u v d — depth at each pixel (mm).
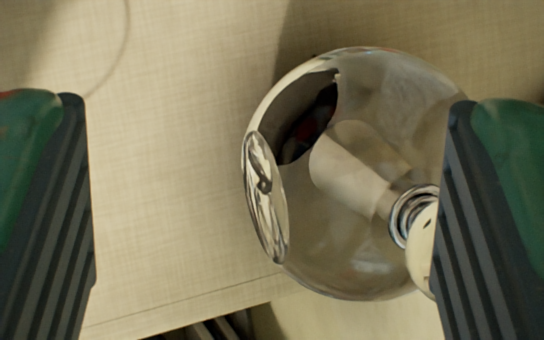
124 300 385
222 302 398
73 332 116
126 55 357
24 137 110
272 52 374
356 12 380
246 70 373
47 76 350
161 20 357
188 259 388
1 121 112
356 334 997
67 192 111
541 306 91
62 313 110
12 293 91
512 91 412
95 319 383
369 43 385
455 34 396
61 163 111
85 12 348
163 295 389
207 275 393
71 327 116
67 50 350
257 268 399
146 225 378
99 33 352
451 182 121
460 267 113
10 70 346
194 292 393
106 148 365
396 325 897
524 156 109
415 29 390
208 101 372
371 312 946
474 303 107
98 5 349
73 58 351
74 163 114
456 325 118
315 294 1085
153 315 390
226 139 379
